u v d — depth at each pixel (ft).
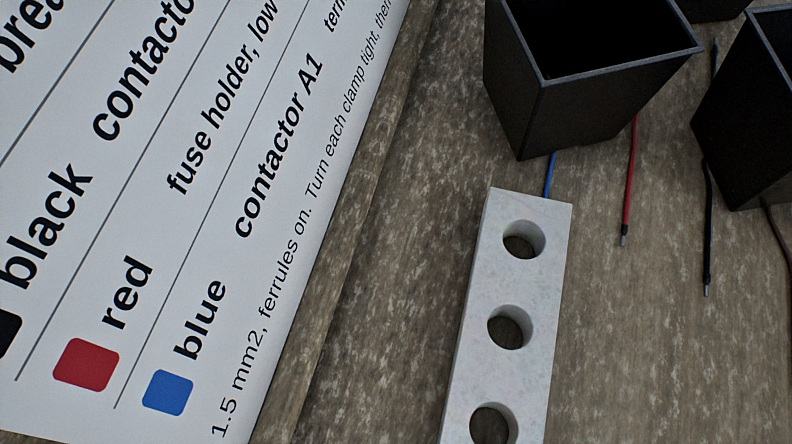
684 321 1.040
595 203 1.145
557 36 1.204
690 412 0.969
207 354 0.789
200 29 0.774
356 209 1.011
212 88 0.792
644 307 1.050
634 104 1.060
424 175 1.168
